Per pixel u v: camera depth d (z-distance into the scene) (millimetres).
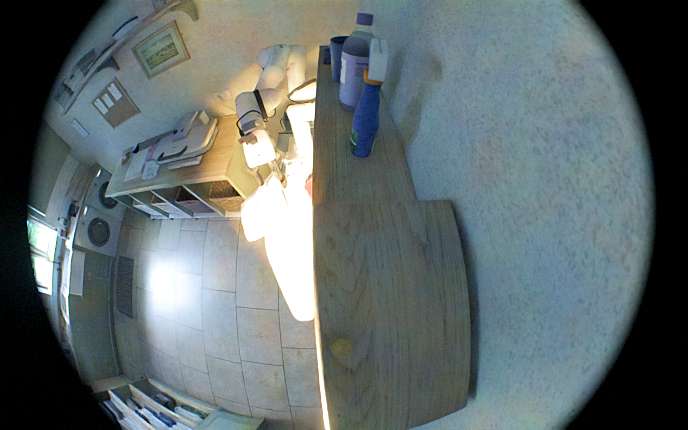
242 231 1723
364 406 117
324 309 162
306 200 934
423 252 189
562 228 72
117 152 1053
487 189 165
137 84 597
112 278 1177
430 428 159
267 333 1352
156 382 726
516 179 122
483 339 141
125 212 1647
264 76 522
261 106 476
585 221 50
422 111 292
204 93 955
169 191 1264
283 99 1183
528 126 97
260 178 557
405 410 112
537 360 60
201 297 1404
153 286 1336
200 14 428
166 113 971
